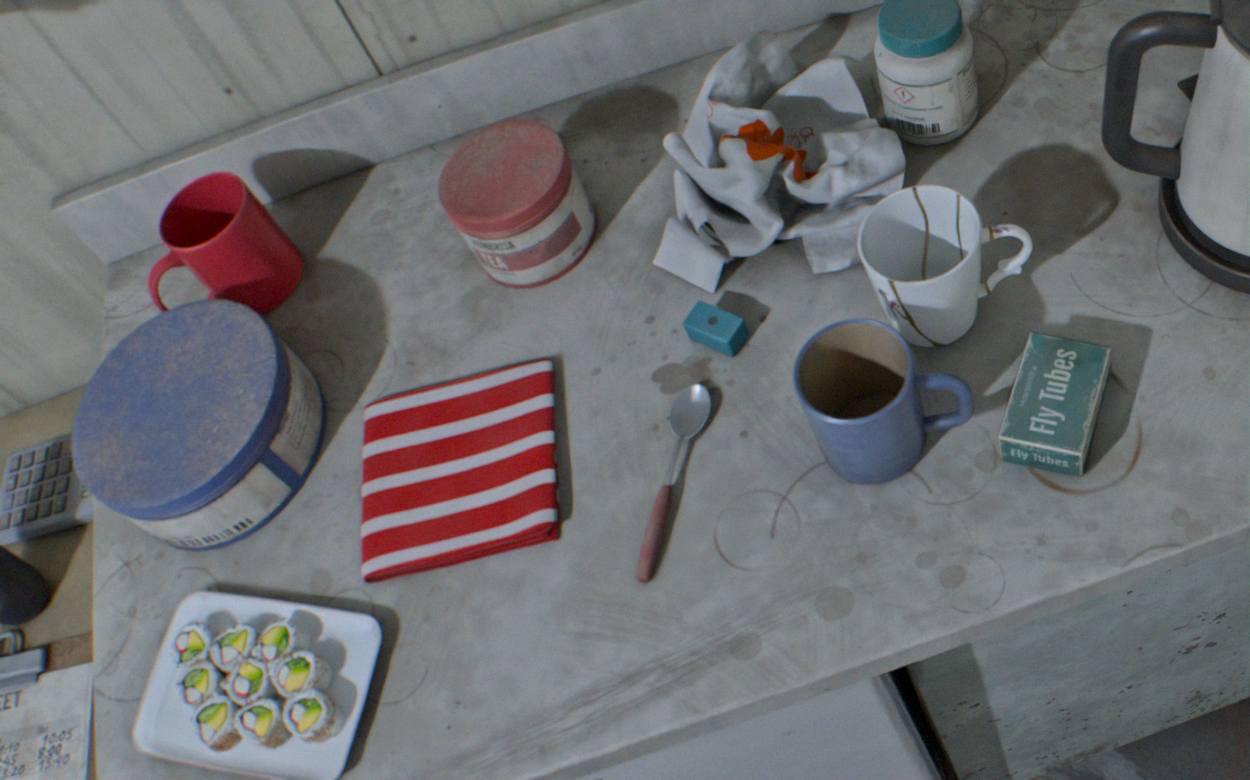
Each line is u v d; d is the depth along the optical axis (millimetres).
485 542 826
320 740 751
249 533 822
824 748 1023
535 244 899
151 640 781
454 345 909
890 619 836
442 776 761
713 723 809
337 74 911
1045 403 876
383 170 984
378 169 985
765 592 838
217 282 862
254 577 810
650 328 926
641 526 853
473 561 831
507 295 933
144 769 739
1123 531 876
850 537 860
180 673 767
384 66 928
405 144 985
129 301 910
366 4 873
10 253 881
